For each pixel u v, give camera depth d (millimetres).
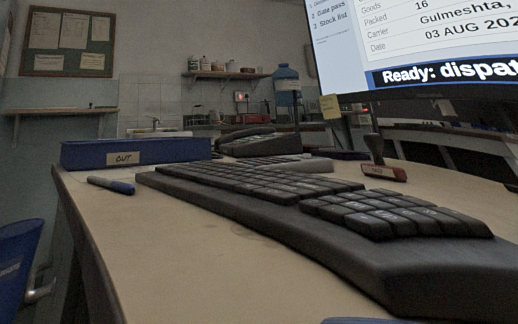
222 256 198
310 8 810
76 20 2733
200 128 2491
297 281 175
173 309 152
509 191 584
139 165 694
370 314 163
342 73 702
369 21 658
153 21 3026
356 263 176
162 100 2796
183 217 279
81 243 270
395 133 3529
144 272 183
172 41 3033
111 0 2933
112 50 2759
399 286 171
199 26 3208
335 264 185
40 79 2485
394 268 174
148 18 3017
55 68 2540
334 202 239
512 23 486
